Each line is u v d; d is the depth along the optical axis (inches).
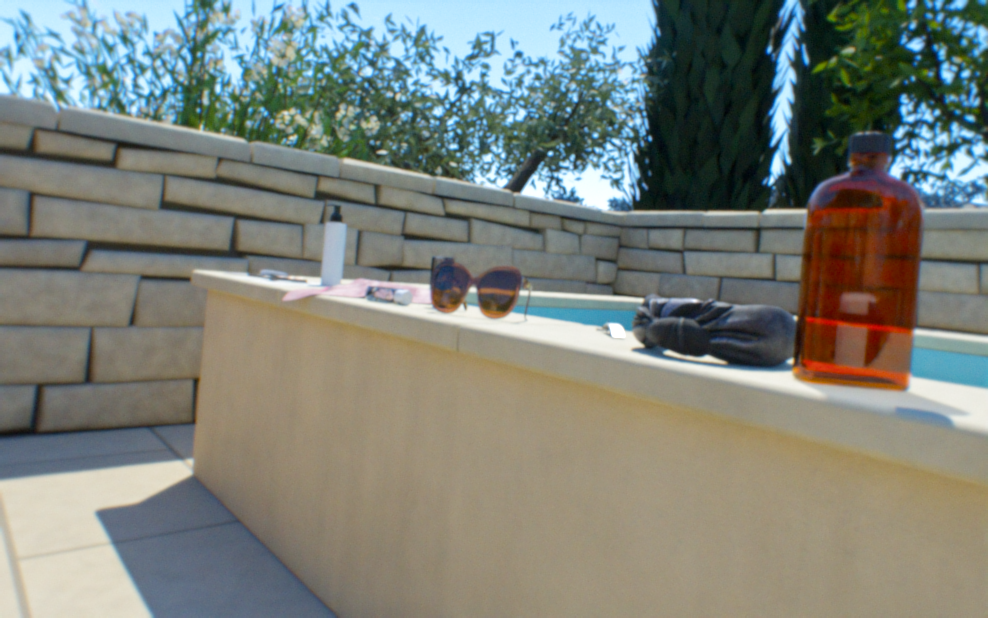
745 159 238.46
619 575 26.69
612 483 27.27
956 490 18.30
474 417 34.29
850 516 20.31
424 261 109.64
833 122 268.94
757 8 247.93
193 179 88.31
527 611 30.45
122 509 58.09
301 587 47.36
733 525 23.16
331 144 180.29
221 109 153.84
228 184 91.22
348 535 43.20
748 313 25.36
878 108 243.53
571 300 91.67
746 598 22.62
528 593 30.48
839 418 19.59
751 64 239.04
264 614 43.45
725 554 23.31
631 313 100.13
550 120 264.31
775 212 115.46
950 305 95.16
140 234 82.65
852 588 20.13
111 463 69.63
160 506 59.44
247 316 59.35
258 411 55.97
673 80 249.20
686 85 246.31
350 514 43.19
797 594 21.35
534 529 30.47
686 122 244.31
